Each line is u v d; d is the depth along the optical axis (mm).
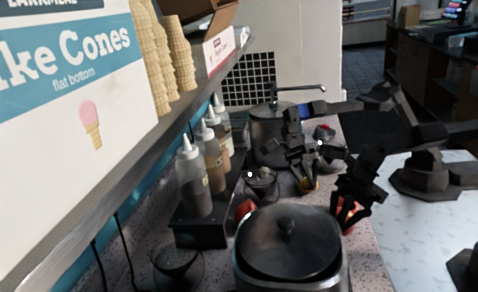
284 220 580
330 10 1448
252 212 674
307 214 629
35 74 275
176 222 857
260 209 663
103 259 765
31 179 266
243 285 535
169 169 1120
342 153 676
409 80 3998
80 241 289
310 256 536
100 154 351
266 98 1647
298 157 950
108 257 782
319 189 1062
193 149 816
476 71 2152
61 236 276
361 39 7361
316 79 1571
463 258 898
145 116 457
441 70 3399
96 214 309
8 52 254
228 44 925
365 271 762
